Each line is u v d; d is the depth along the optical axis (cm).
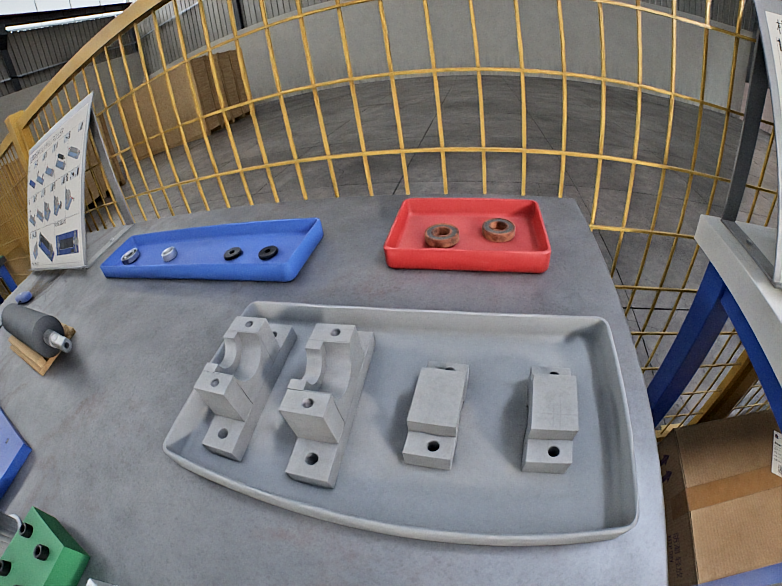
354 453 17.8
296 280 31.6
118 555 11.9
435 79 34.9
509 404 18.8
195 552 13.1
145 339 28.0
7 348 30.7
